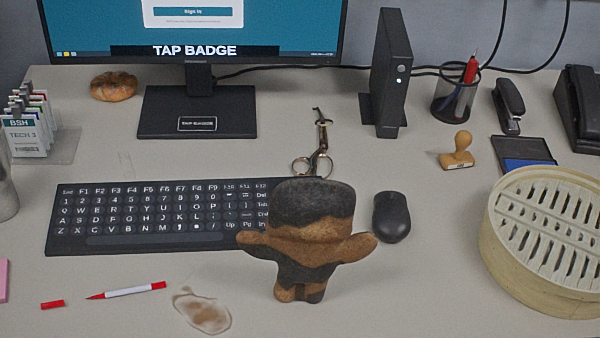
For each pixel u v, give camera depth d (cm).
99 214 93.1
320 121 114.3
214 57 107.7
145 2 99.2
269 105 119.1
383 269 90.8
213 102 116.8
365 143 112.3
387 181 105.1
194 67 112.9
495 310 86.2
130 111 115.2
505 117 119.9
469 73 111.2
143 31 102.8
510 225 91.7
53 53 104.2
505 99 117.2
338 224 72.4
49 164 103.0
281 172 105.2
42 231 91.9
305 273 79.4
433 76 130.5
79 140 108.1
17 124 97.8
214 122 112.2
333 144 111.5
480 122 119.4
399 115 109.7
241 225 93.8
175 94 118.0
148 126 110.3
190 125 111.2
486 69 134.2
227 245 91.1
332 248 76.4
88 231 90.8
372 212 99.4
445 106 116.2
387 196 97.8
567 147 115.4
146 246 89.9
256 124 113.0
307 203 70.6
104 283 85.6
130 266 88.2
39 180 100.0
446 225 98.2
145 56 106.3
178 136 109.2
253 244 77.2
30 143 100.8
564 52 136.9
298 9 102.4
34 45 125.2
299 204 70.7
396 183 104.9
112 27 101.8
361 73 129.5
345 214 71.6
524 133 117.7
